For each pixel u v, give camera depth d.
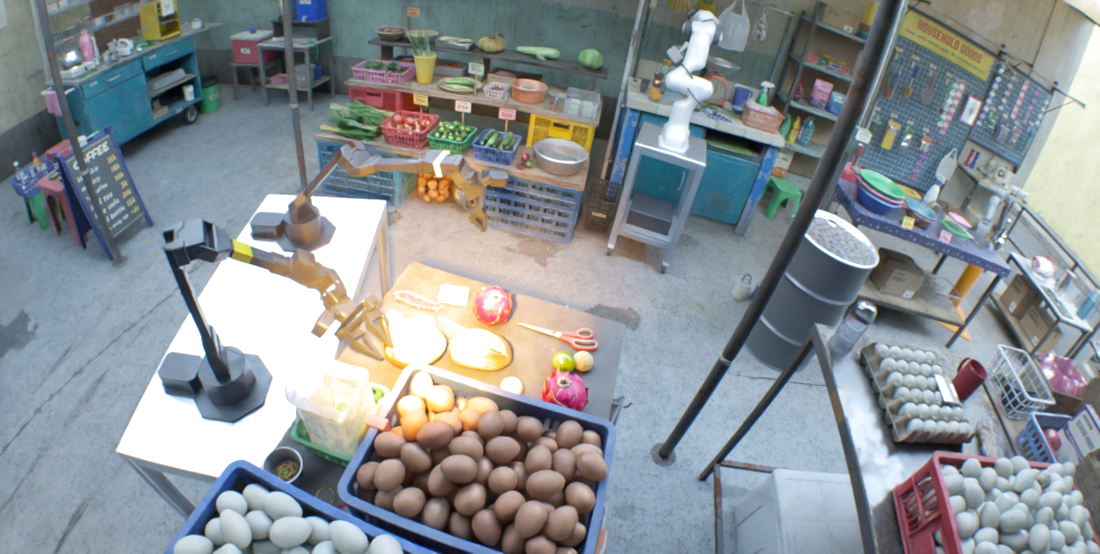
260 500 0.603
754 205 3.049
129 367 1.731
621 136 3.000
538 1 3.635
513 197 2.761
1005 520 0.491
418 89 2.904
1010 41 2.510
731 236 3.206
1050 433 0.771
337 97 4.480
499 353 1.057
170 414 0.903
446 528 0.667
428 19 3.913
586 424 0.799
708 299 2.617
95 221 2.109
